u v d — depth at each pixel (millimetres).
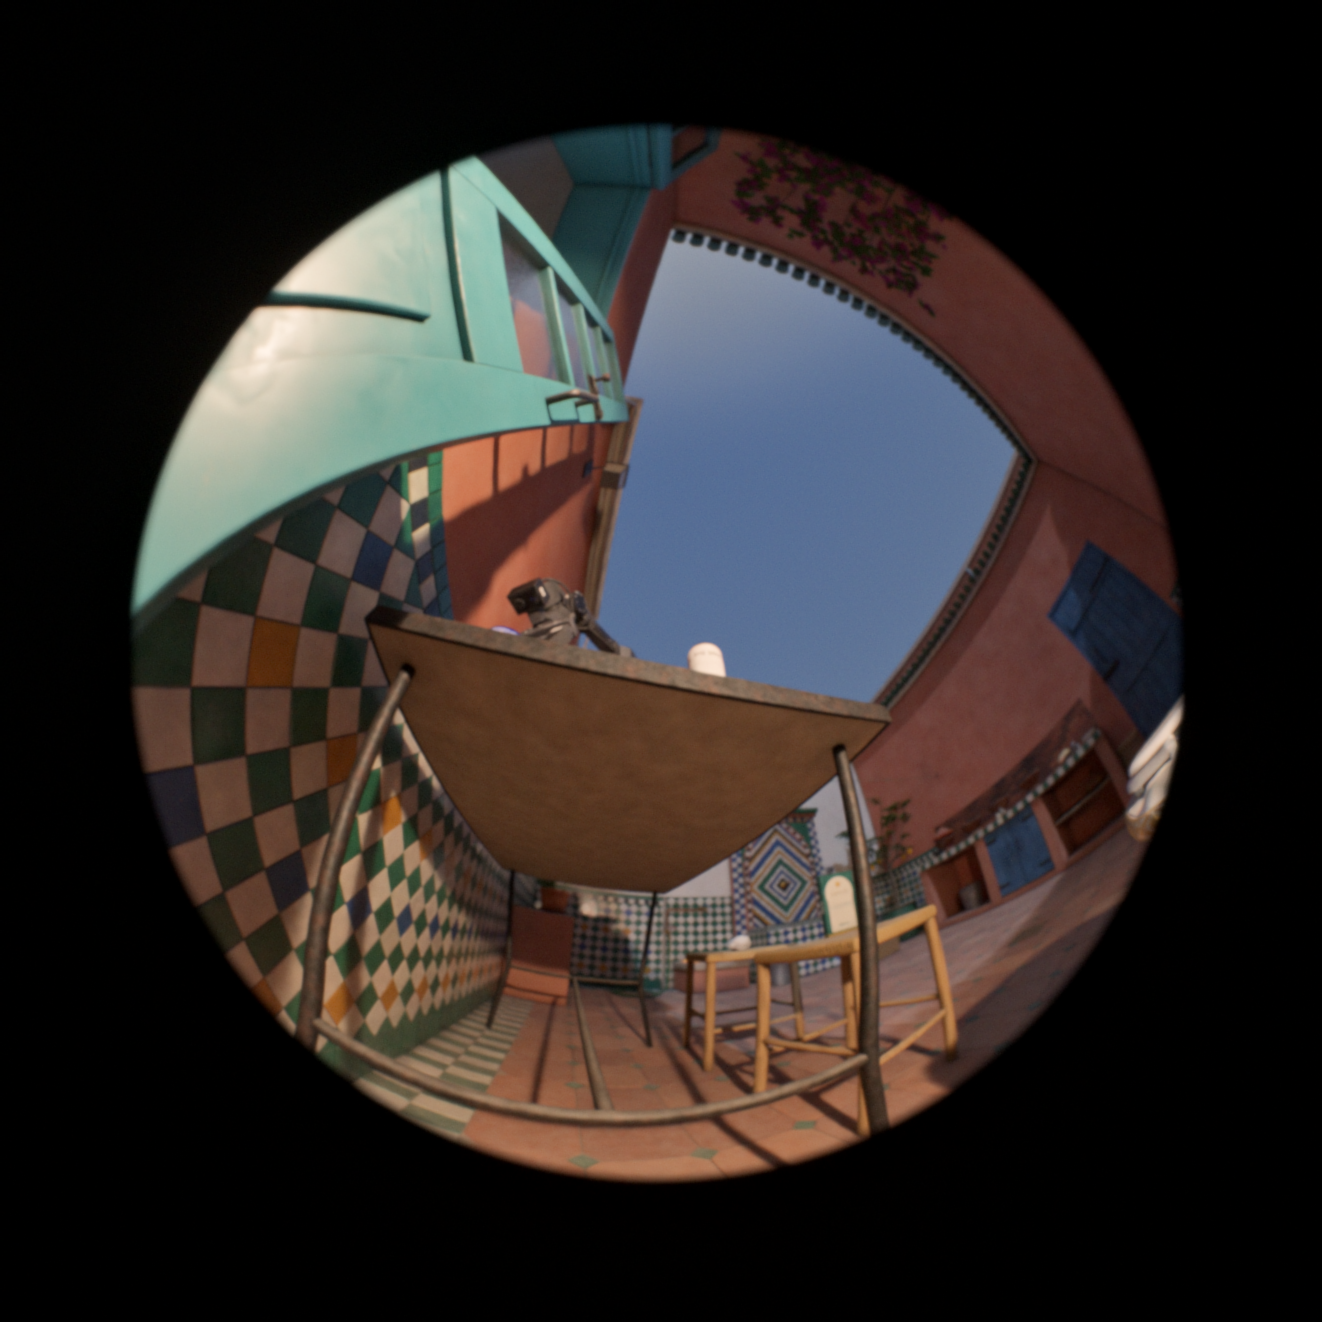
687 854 744
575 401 465
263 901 93
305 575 208
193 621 68
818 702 378
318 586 233
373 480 275
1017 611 2062
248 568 125
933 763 2978
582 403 466
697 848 708
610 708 372
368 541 307
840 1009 696
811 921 2209
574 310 487
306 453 68
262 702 160
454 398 170
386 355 93
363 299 55
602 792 511
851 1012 391
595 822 606
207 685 87
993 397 1250
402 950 351
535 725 400
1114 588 793
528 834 705
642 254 812
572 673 339
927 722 3252
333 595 263
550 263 281
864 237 455
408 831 478
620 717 382
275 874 128
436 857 596
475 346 178
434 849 591
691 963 879
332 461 85
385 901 348
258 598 147
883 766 3854
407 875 448
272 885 117
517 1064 324
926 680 3414
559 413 399
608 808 554
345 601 289
